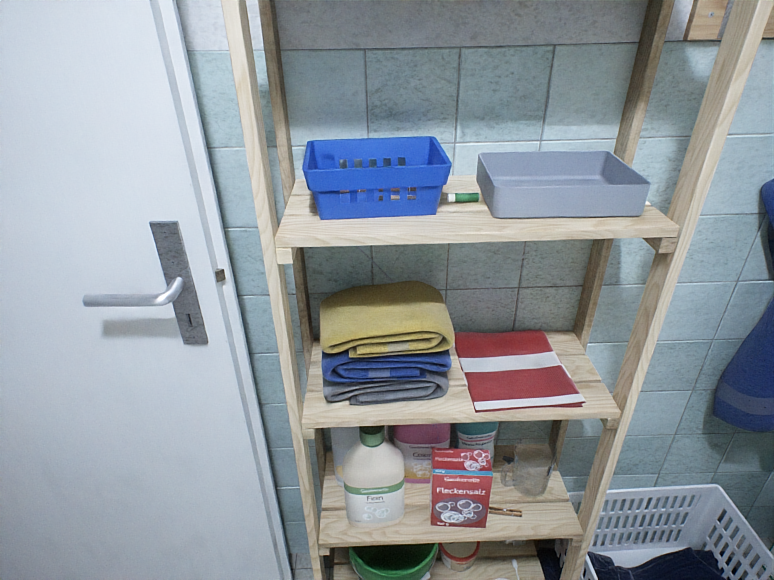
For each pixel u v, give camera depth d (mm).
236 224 938
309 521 1015
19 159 682
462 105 841
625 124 849
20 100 643
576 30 794
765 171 923
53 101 643
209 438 964
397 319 854
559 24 789
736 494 1415
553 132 871
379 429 969
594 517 1040
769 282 1049
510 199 714
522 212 725
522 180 865
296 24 775
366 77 815
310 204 792
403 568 1364
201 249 752
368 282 1014
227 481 1030
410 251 981
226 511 1081
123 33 603
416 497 1151
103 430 951
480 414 886
